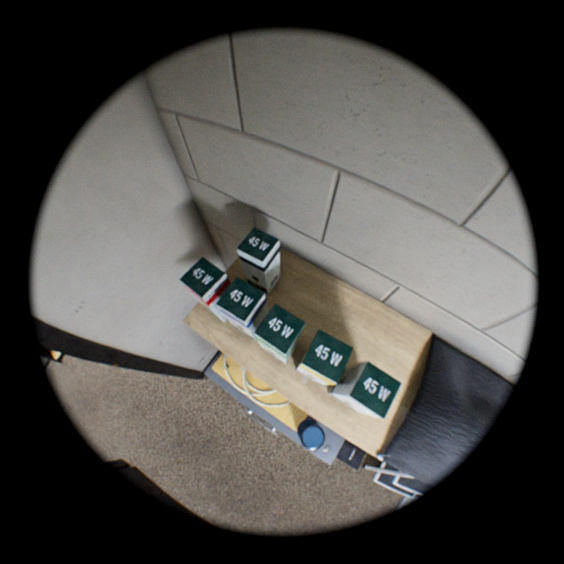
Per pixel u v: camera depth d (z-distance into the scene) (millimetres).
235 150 448
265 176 461
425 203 308
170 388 1657
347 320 554
